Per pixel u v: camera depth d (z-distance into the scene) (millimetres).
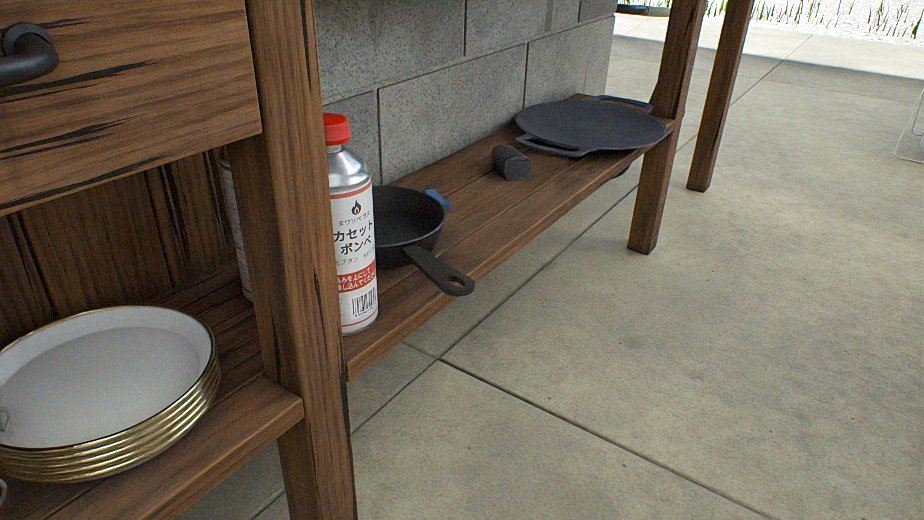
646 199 1289
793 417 931
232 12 354
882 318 1160
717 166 1802
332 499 599
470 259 715
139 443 426
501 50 1045
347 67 762
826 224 1495
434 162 968
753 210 1552
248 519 760
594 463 845
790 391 980
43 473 410
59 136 299
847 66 2961
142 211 612
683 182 1694
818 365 1037
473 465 837
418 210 786
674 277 1267
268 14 374
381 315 616
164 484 436
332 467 582
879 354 1067
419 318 629
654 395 964
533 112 1148
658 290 1223
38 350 506
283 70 396
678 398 960
